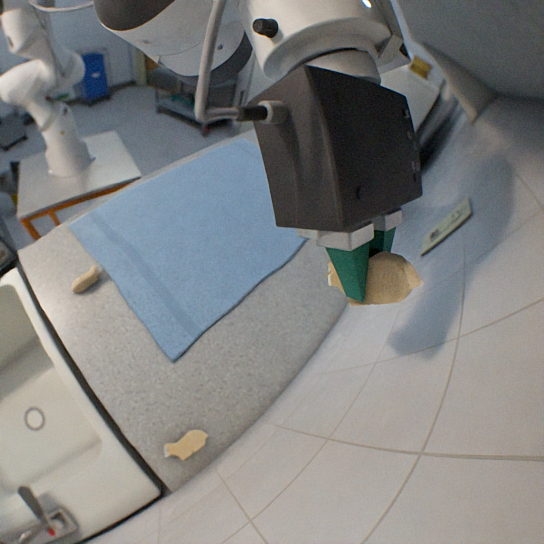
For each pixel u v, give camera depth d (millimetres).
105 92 2740
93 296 461
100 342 417
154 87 3116
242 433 334
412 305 194
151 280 469
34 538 240
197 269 478
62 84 481
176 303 445
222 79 186
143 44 124
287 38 70
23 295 487
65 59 423
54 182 724
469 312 93
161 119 2498
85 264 496
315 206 91
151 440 336
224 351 403
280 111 80
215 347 407
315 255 492
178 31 107
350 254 106
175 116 2534
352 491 90
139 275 475
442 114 331
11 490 506
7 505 341
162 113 2586
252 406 354
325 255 491
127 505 295
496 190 90
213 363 394
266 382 372
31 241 1667
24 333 685
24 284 504
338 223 82
